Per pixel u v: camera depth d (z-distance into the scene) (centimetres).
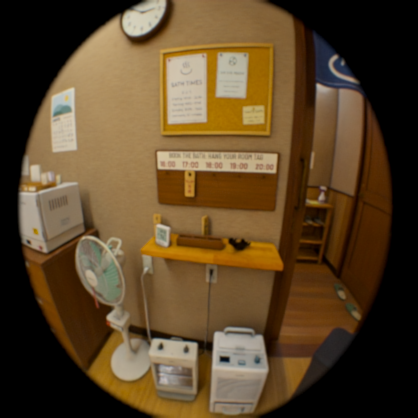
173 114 85.5
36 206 69.0
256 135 82.5
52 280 76.9
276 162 82.4
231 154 85.0
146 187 98.7
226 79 77.6
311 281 192.9
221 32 73.3
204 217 91.1
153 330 126.5
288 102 76.4
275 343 125.1
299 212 100.9
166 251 83.5
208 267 103.7
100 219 109.9
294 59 71.0
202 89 80.4
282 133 80.3
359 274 157.7
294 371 102.5
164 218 101.6
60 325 81.8
